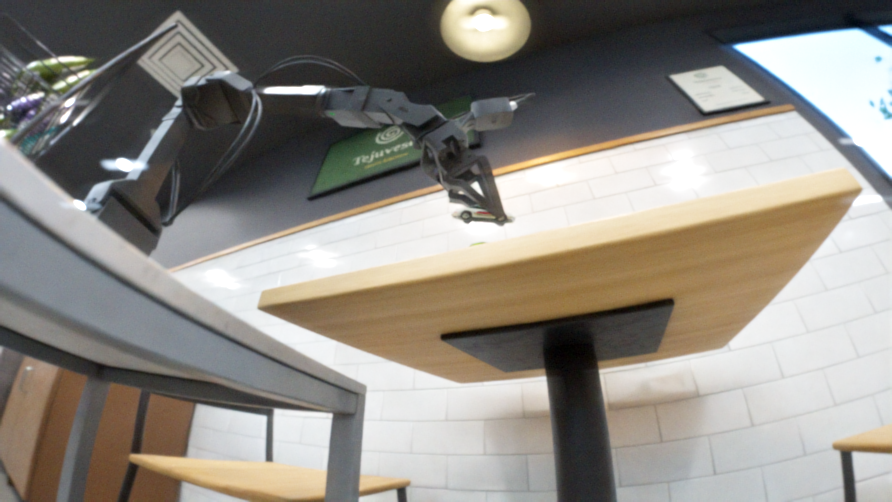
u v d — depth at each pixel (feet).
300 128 7.846
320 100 1.414
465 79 6.498
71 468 0.982
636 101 4.283
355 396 1.230
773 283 1.113
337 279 1.167
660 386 2.347
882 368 1.600
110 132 7.242
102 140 7.435
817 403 1.737
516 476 2.341
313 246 5.089
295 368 0.849
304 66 6.378
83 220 0.323
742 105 3.467
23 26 4.024
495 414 2.722
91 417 1.189
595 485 1.150
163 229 8.929
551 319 1.336
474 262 0.987
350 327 1.415
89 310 0.326
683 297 1.185
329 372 1.030
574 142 4.259
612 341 1.561
